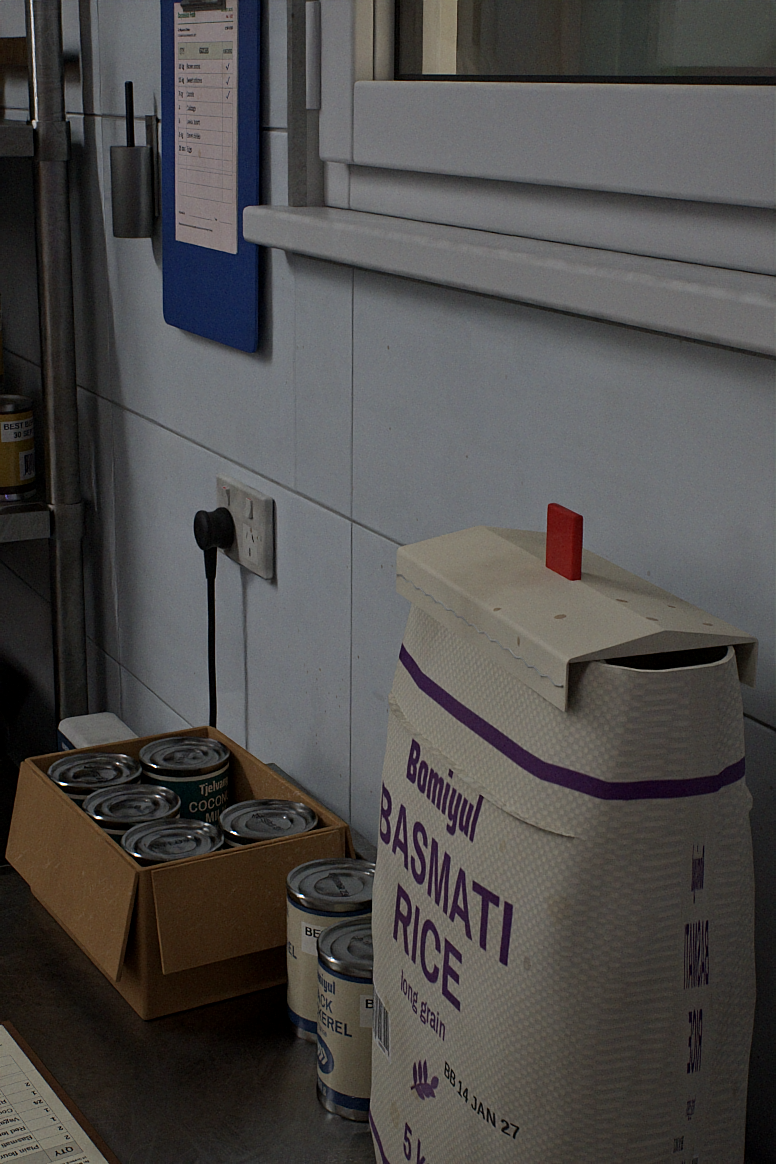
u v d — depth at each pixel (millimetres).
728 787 834
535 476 1185
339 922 1204
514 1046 862
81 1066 1234
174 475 1807
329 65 1395
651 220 1081
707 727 815
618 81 1119
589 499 1130
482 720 891
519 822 849
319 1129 1163
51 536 2005
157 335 1804
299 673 1578
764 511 977
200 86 1597
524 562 940
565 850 828
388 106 1316
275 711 1637
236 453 1652
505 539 980
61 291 1936
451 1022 919
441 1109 939
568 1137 856
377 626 1426
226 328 1601
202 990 1310
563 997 841
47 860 1397
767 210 985
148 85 1745
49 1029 1281
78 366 2051
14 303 2257
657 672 801
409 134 1292
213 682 1688
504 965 865
